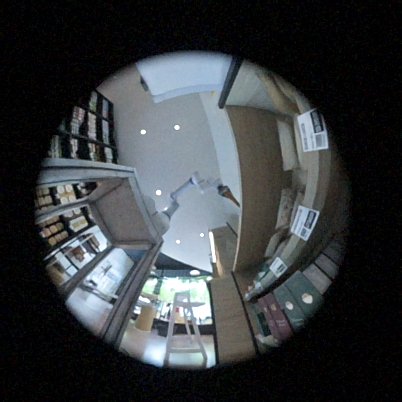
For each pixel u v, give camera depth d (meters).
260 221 0.345
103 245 2.549
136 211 0.244
